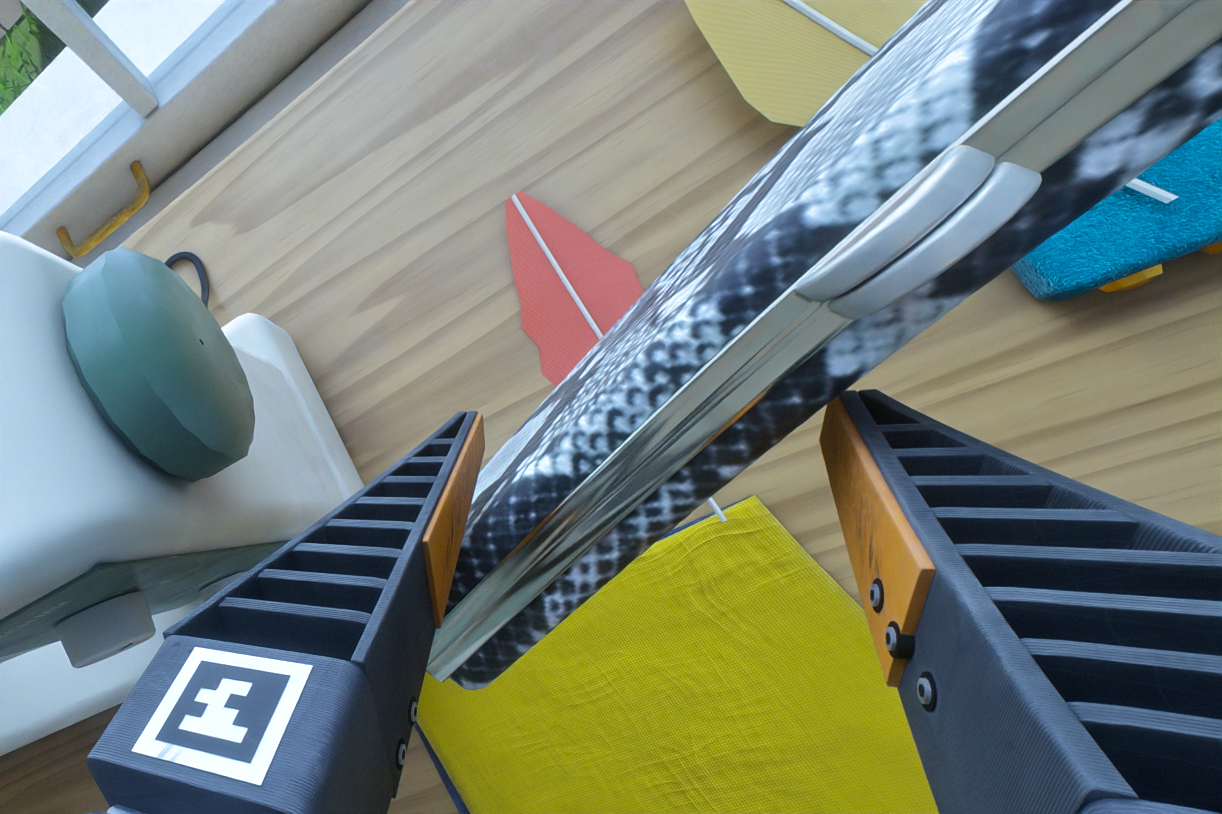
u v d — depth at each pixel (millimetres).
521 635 134
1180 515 280
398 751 101
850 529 107
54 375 174
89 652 220
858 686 312
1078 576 80
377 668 92
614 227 352
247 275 444
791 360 104
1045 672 71
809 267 101
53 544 161
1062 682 71
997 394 296
